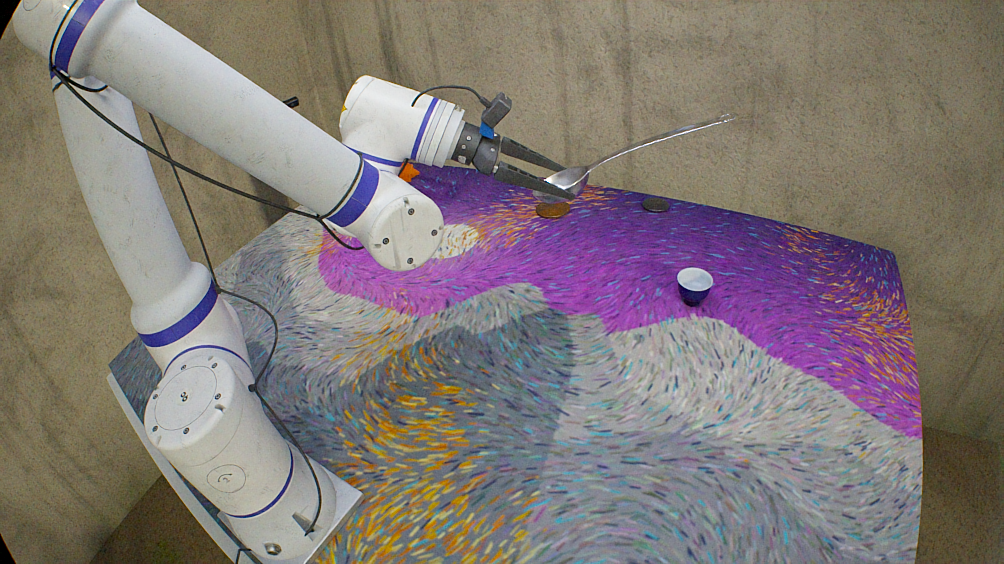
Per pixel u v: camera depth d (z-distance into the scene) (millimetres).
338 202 504
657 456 676
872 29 742
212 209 1576
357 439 764
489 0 1254
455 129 632
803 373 746
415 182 1568
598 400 780
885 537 454
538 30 1249
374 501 664
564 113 1387
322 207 504
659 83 1174
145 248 474
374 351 937
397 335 968
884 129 876
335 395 850
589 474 670
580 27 1182
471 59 1422
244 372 580
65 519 961
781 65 957
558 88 1342
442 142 634
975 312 913
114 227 431
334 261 1233
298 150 447
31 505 793
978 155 701
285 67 1682
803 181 1107
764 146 1117
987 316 881
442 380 857
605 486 649
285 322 1046
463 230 1271
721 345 836
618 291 998
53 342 995
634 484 644
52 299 980
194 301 547
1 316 752
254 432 501
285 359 943
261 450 509
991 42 485
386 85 616
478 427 765
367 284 1127
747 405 719
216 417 440
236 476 471
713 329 872
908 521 455
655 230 1168
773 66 971
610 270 1058
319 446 755
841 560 457
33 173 811
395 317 1015
